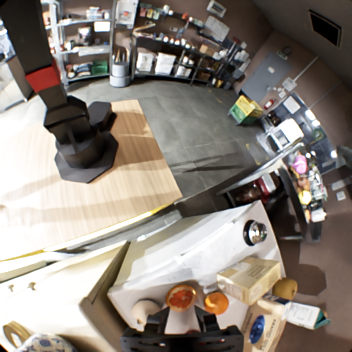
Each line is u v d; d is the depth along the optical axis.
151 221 1.007
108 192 0.272
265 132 2.934
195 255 0.234
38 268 0.351
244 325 0.155
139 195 0.298
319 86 1.241
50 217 0.185
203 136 1.717
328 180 0.880
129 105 0.418
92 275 0.196
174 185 0.345
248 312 0.181
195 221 0.650
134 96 1.615
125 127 0.368
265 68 2.272
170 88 2.066
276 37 1.384
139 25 1.089
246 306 0.197
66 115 0.148
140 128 0.387
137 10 0.766
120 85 1.569
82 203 0.235
